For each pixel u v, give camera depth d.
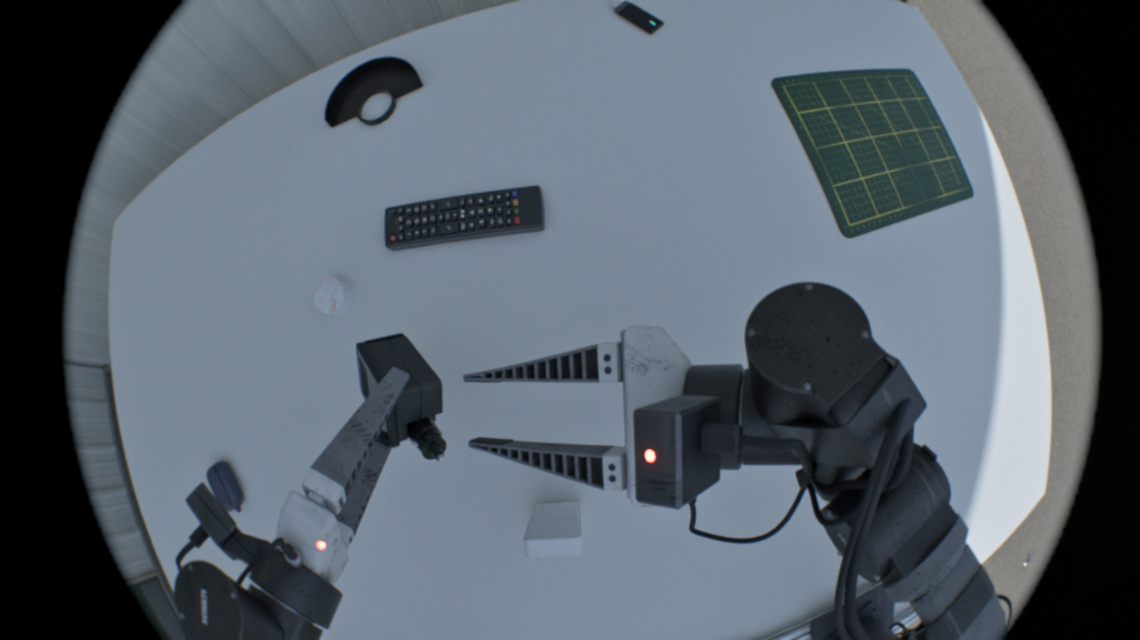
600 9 0.519
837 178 0.502
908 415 0.166
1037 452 0.480
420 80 0.506
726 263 0.496
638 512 0.478
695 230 0.498
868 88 0.513
